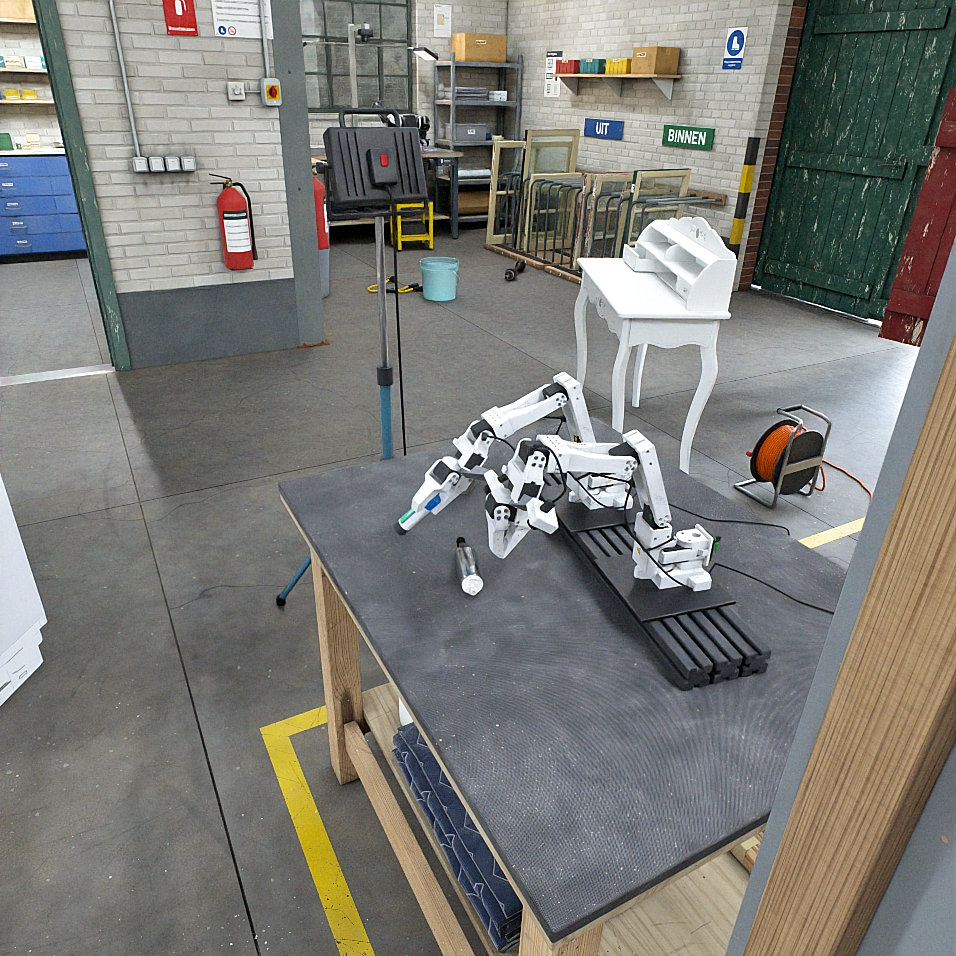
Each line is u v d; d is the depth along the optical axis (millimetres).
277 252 4395
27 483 3065
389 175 1736
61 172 6414
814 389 4253
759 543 1318
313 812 1721
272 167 4184
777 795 436
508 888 1237
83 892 1540
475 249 7613
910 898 367
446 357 4597
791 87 5708
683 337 2842
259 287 4431
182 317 4296
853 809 347
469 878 1272
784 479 2982
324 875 1585
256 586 2481
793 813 383
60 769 1811
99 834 1659
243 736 1915
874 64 5115
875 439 3657
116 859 1607
